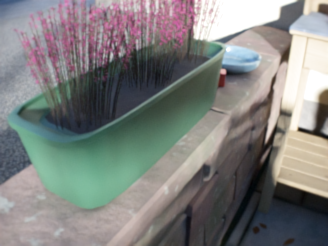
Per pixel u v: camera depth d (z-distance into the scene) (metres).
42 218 0.451
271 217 1.441
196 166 0.644
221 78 0.897
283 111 1.222
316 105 1.757
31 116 0.469
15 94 2.583
